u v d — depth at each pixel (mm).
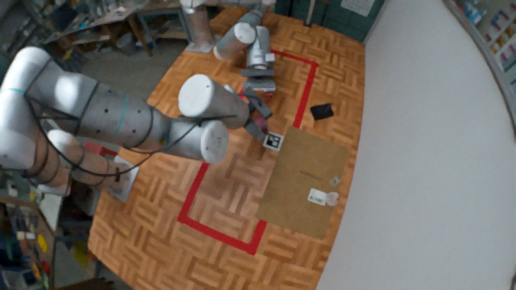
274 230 665
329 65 911
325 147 760
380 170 518
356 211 582
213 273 611
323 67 904
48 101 139
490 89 116
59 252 1152
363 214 527
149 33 1591
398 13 508
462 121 202
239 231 664
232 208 690
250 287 596
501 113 95
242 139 773
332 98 841
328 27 1419
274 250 642
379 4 936
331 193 669
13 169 90
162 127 362
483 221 110
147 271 597
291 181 717
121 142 286
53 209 647
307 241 651
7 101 61
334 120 804
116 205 678
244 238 656
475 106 163
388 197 424
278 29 1005
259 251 641
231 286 596
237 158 749
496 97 103
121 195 677
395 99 518
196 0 580
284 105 824
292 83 863
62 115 161
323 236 651
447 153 240
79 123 183
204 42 889
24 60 75
